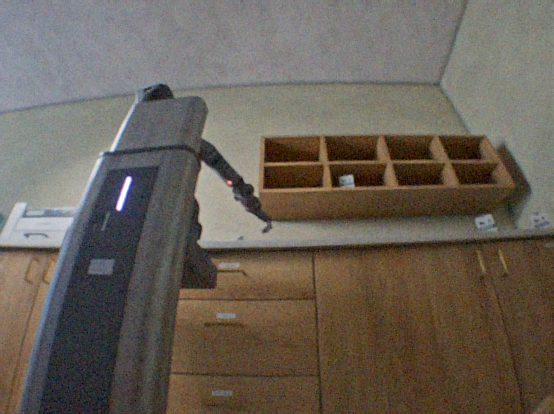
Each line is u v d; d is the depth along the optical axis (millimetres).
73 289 522
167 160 700
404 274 995
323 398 781
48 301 512
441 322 891
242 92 2468
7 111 2593
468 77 2011
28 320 926
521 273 964
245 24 2048
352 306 942
